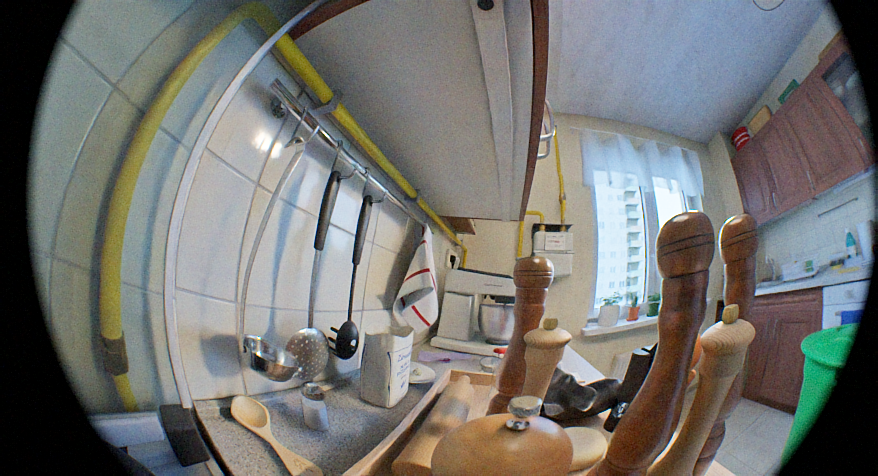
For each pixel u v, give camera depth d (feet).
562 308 3.666
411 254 2.179
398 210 1.927
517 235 4.436
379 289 1.620
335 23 0.595
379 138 1.417
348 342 0.842
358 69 0.861
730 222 0.229
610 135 4.725
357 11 0.557
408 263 2.147
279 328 0.670
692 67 1.924
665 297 0.278
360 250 1.056
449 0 0.530
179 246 0.249
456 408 0.699
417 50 0.762
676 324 0.207
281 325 0.688
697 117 3.022
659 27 1.741
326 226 0.828
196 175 0.338
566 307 3.651
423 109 1.118
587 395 0.711
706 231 0.210
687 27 1.202
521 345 0.792
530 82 0.840
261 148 0.648
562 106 5.067
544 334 0.637
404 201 2.032
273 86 0.539
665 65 2.463
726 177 2.598
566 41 3.251
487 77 0.821
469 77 0.879
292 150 0.828
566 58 3.661
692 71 2.013
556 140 4.852
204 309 0.299
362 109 1.145
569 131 5.026
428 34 0.683
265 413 0.268
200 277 0.323
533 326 0.823
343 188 1.228
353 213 1.332
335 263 1.154
